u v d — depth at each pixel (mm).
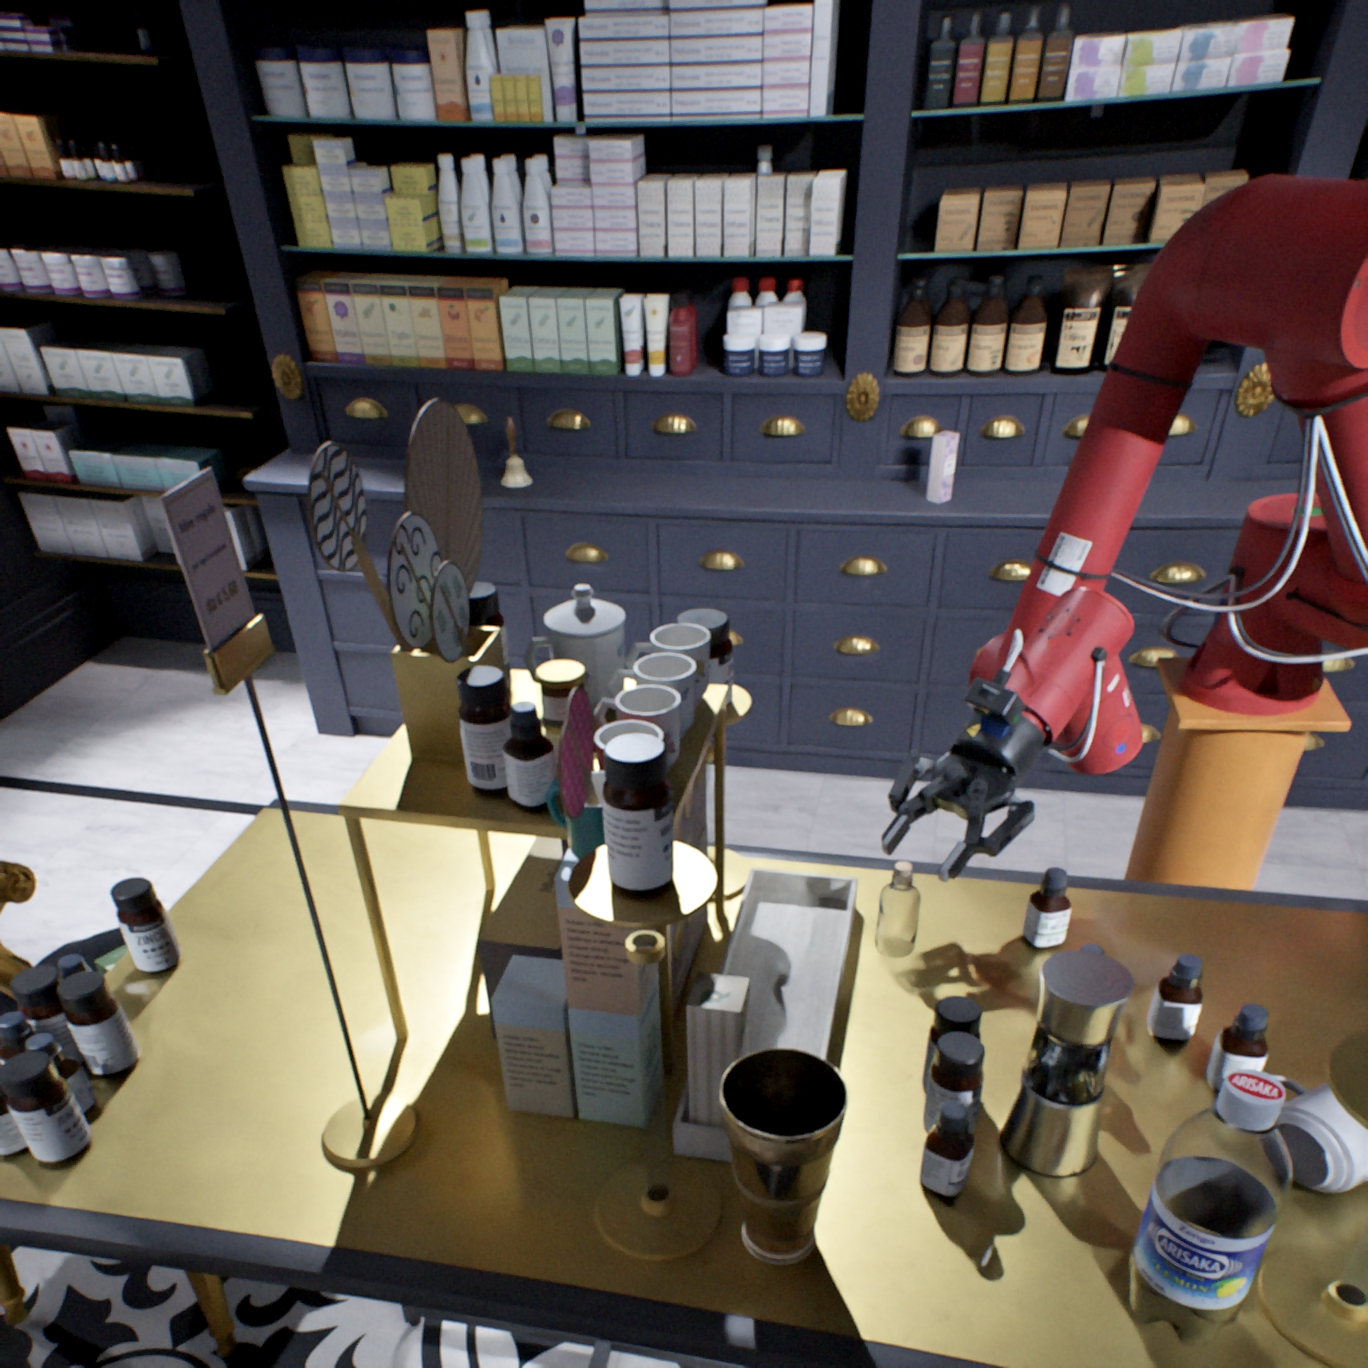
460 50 2976
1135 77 2704
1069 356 3000
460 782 1000
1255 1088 751
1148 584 1297
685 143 3171
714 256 3297
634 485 3284
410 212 3155
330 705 3794
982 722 1162
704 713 1082
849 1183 982
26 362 3657
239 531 3835
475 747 956
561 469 3404
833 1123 821
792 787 3529
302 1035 1149
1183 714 1513
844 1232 944
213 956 1250
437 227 3243
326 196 3182
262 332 3378
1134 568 3028
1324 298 1020
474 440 3424
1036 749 1174
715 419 3242
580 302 3169
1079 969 907
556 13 3088
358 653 3670
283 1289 2206
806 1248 924
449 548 1001
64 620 4203
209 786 3635
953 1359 857
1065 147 3015
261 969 1230
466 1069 1103
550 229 3119
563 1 3073
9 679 3996
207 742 3851
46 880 3266
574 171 3075
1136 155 2998
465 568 1037
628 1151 1017
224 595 753
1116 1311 886
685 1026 1139
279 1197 994
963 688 3297
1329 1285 881
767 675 3400
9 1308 2155
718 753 1156
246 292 3573
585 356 3241
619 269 3366
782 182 2986
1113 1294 896
